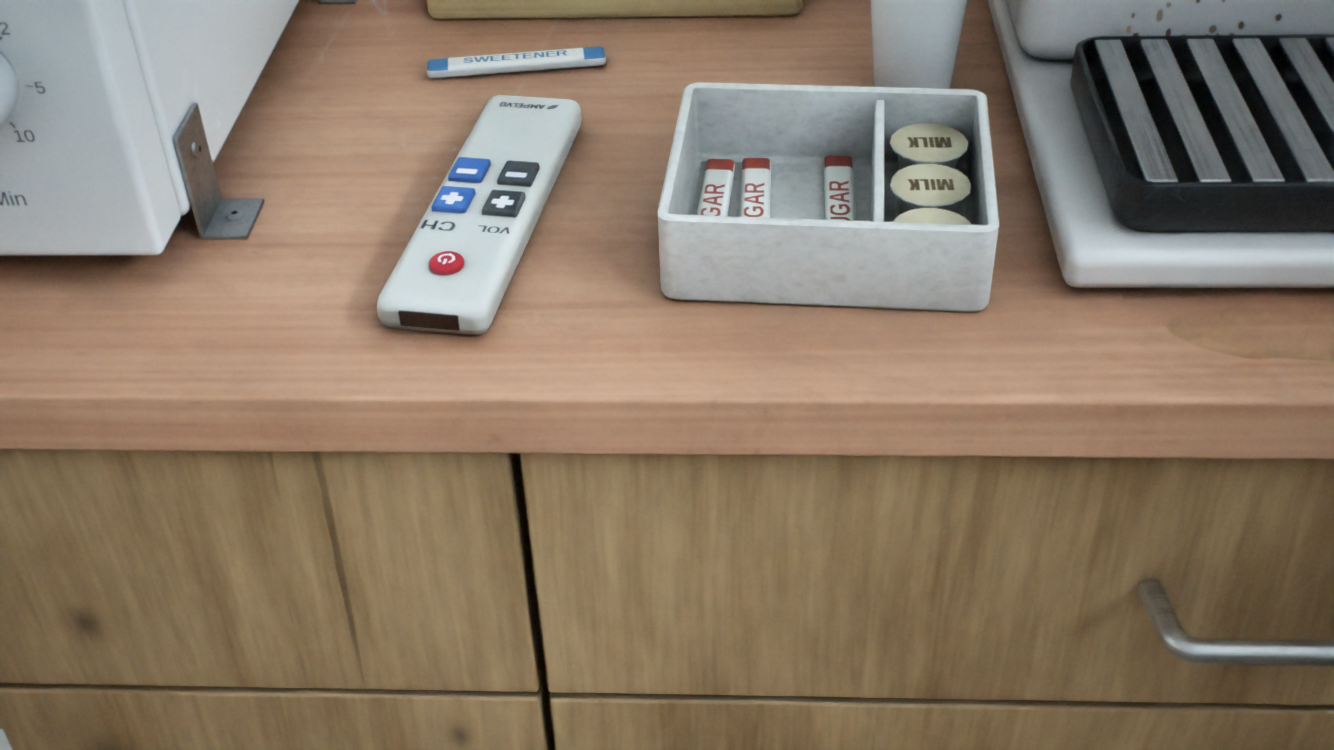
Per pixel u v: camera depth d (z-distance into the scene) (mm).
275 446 588
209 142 669
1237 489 591
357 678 690
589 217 660
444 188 647
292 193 683
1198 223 589
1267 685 662
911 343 583
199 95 657
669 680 680
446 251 610
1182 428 560
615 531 623
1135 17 683
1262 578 621
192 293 626
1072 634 648
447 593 651
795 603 644
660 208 590
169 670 693
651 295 613
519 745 715
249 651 682
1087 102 644
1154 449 567
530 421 574
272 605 662
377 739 718
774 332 591
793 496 605
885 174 671
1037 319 592
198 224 652
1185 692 668
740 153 684
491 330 599
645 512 615
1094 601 635
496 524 623
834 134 672
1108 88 681
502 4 805
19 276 640
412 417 575
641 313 604
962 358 575
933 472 593
